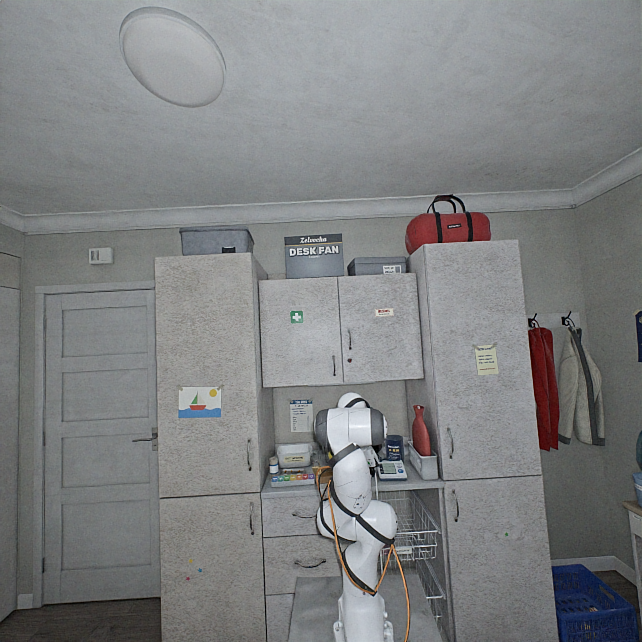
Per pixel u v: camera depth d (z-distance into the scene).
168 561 1.424
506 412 1.488
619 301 1.831
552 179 1.896
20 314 2.006
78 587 1.909
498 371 1.501
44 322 2.012
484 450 1.474
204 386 1.482
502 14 0.886
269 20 0.868
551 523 1.963
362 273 1.748
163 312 1.505
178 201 1.918
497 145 1.515
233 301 1.512
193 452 1.460
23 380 1.992
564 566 1.779
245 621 1.409
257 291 1.643
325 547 1.436
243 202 1.980
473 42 0.967
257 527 1.439
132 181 1.661
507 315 1.521
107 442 1.986
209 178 1.673
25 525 1.929
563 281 2.074
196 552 1.428
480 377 1.499
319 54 0.980
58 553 1.922
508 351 1.509
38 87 1.044
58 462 1.960
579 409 1.889
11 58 0.937
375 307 1.660
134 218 2.049
